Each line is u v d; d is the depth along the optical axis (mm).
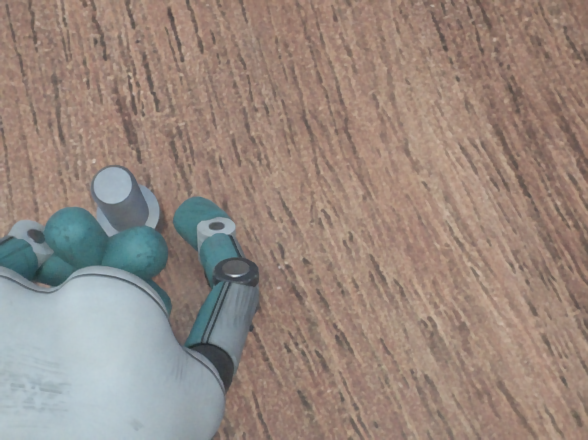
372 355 410
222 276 317
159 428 238
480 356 412
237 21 454
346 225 427
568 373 411
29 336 235
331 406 402
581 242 429
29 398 225
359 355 409
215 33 452
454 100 447
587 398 409
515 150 441
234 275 317
